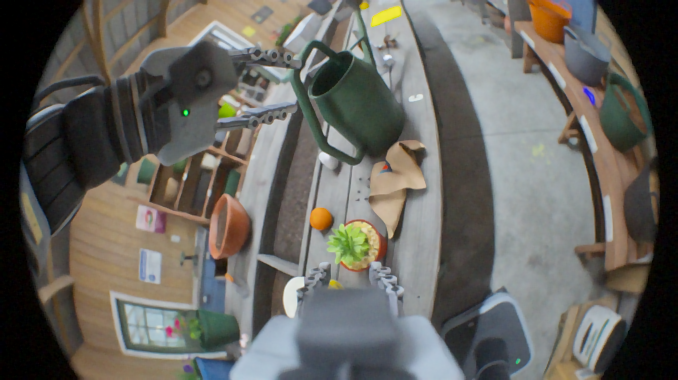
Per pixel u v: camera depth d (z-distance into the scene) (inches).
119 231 39.27
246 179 40.38
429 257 12.97
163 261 56.84
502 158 35.78
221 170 87.91
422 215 14.41
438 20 60.39
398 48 22.07
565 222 19.98
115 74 25.96
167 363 35.42
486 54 41.90
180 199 68.43
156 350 37.19
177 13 42.54
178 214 54.69
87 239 22.21
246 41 92.44
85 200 23.32
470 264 35.09
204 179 66.59
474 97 43.99
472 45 46.27
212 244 30.93
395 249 15.00
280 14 113.75
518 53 30.55
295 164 33.41
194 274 60.23
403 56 20.97
